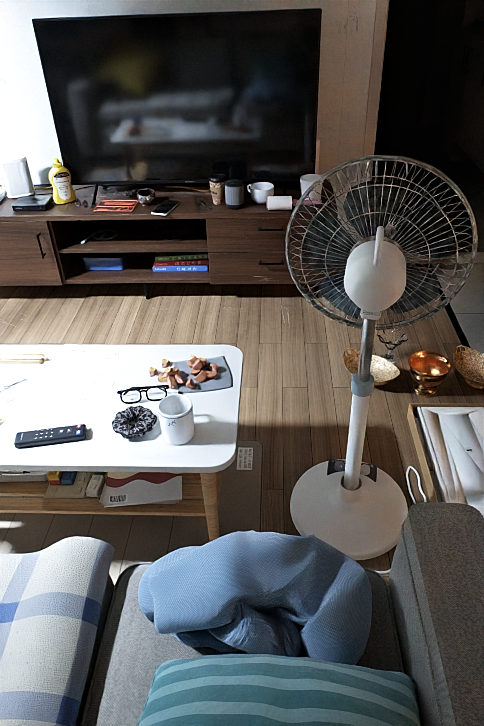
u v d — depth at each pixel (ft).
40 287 9.472
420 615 2.811
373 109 8.274
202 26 7.176
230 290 9.171
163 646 3.108
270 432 6.489
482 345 7.714
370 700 2.437
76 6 7.726
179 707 2.357
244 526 5.434
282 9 7.088
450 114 13.616
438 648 2.574
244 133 7.915
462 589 2.799
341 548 5.085
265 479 5.925
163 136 7.991
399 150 14.845
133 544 5.313
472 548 2.990
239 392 4.980
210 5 7.645
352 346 7.799
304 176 8.058
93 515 5.600
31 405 4.930
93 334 8.263
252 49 7.301
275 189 8.599
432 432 6.152
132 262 9.158
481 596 2.765
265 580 2.993
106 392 5.039
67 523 5.533
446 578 2.854
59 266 8.606
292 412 6.751
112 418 4.760
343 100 8.260
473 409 6.426
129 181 8.390
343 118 8.405
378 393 6.978
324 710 2.317
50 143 8.823
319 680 2.520
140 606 3.139
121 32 7.258
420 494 5.696
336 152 8.697
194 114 7.799
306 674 2.560
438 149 14.801
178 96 7.674
